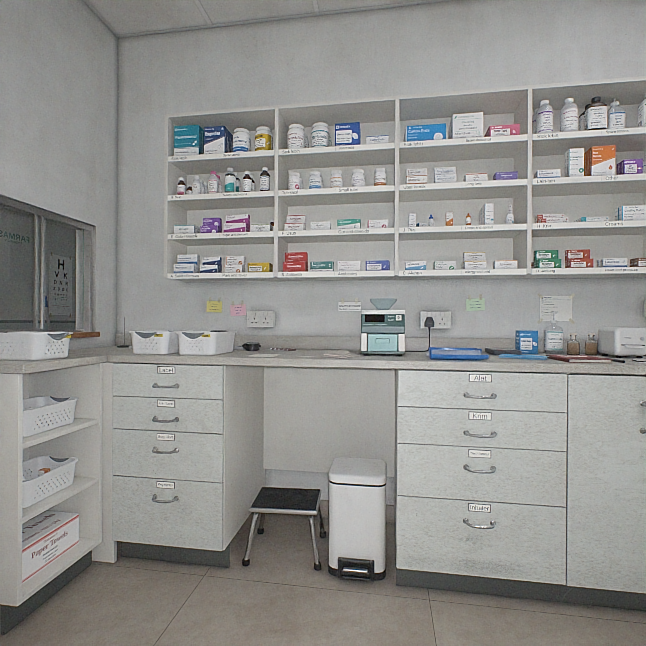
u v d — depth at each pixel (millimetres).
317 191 2024
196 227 2171
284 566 1786
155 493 1752
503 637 1389
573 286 2048
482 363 1542
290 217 2096
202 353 1790
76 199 2117
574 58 2046
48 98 1939
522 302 2085
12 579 1382
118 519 1780
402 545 1591
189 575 1719
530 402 1518
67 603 1544
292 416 2240
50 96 1951
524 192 1915
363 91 2210
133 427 1768
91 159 2222
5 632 1390
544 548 1511
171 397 1741
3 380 1386
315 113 2101
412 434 1584
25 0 1814
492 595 1604
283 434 2248
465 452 1554
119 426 1778
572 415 1495
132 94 2422
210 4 2176
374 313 1850
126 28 2358
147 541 1758
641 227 1845
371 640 1373
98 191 2278
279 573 1736
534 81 2076
